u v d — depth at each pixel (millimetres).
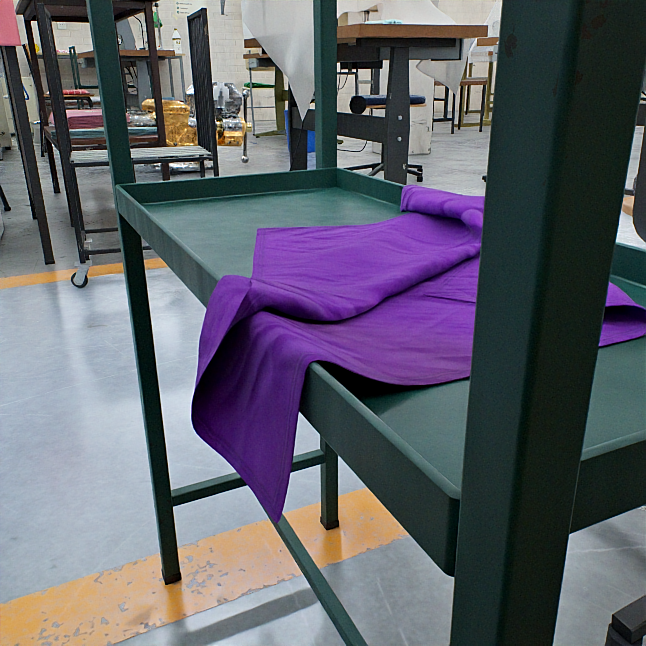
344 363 259
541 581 158
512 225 129
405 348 305
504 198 130
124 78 5643
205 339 310
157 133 2791
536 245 124
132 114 3910
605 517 197
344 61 2815
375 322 337
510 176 127
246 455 294
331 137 720
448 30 2342
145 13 2602
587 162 119
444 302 365
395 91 2436
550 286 126
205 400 318
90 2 578
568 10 108
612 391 265
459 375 278
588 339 136
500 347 139
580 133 116
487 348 143
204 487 804
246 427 296
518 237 128
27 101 6589
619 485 195
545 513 149
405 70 2426
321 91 698
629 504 200
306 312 313
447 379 274
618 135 120
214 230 543
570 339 133
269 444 276
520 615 158
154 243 493
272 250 476
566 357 135
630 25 113
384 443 196
